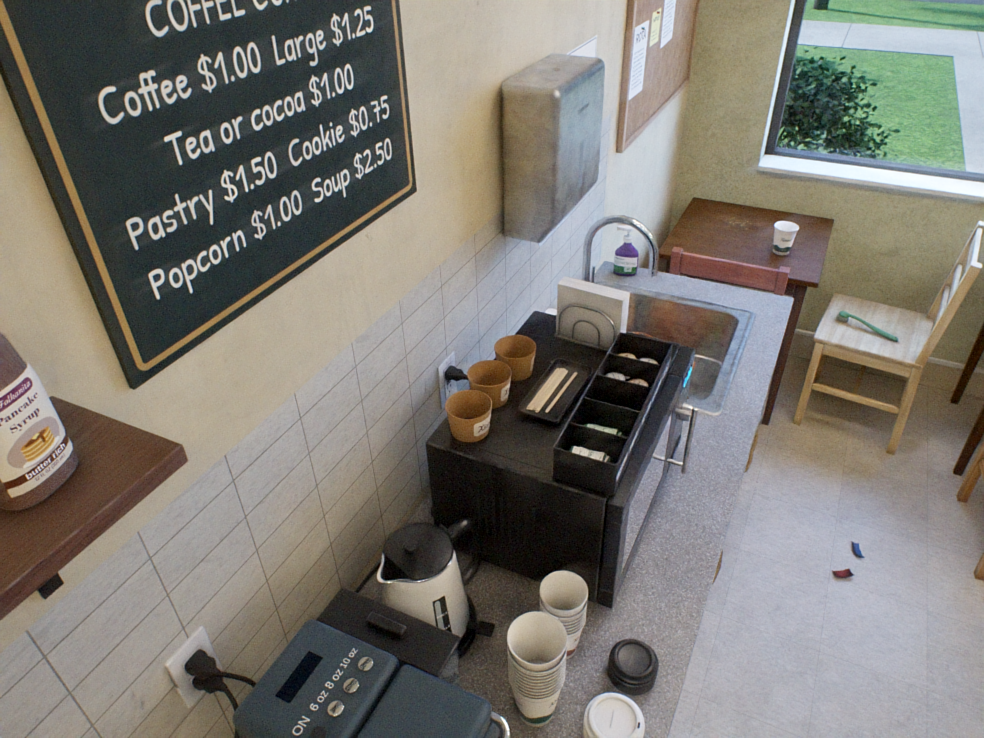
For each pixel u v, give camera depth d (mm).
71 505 603
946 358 3237
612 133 2252
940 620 2340
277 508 1128
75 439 670
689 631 1304
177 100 770
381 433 1373
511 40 1467
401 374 1388
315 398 1149
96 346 763
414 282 1347
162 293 814
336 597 1059
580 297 1486
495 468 1251
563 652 1052
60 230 696
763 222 3068
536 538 1309
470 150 1422
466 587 1389
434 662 972
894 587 2446
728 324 2186
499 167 1562
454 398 1317
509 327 1850
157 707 987
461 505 1353
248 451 1031
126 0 691
